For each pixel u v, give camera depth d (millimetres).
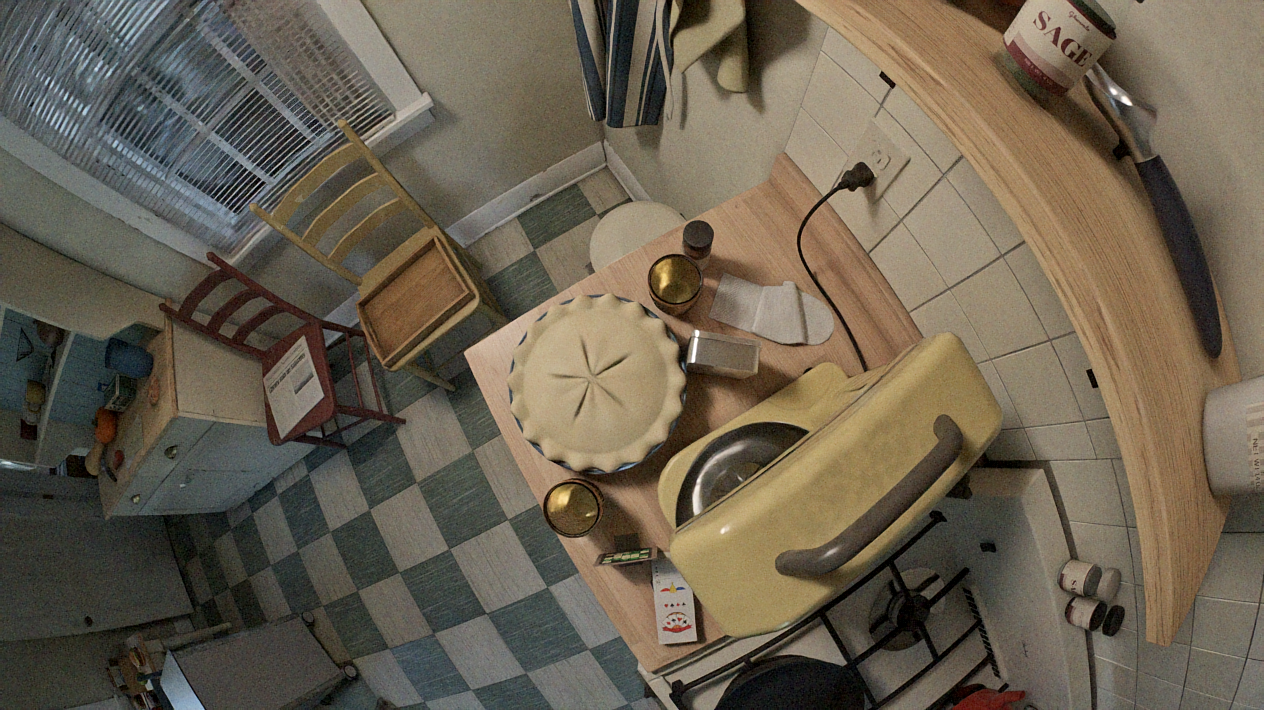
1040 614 333
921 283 488
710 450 516
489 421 1550
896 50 141
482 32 912
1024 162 117
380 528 1471
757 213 683
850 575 264
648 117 982
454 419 1561
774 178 674
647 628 541
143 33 256
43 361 395
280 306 1045
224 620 1350
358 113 871
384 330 1174
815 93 471
